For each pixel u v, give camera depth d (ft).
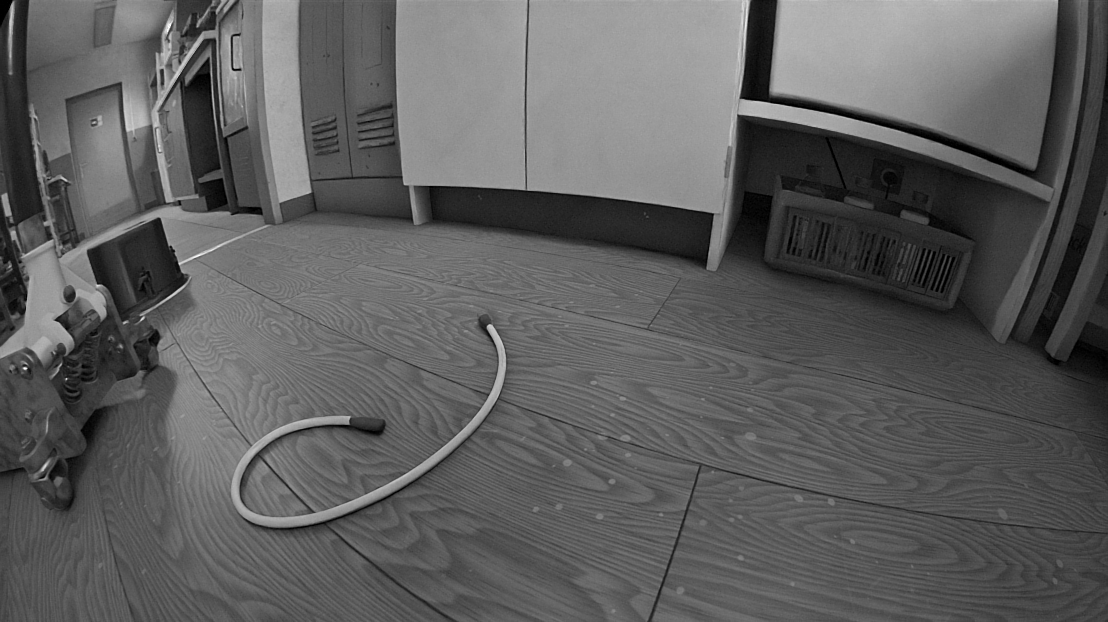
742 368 1.358
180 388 0.913
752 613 0.621
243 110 2.797
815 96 1.553
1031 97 1.069
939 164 1.913
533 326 1.525
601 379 1.260
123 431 0.639
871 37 1.306
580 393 1.192
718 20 1.474
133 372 0.785
